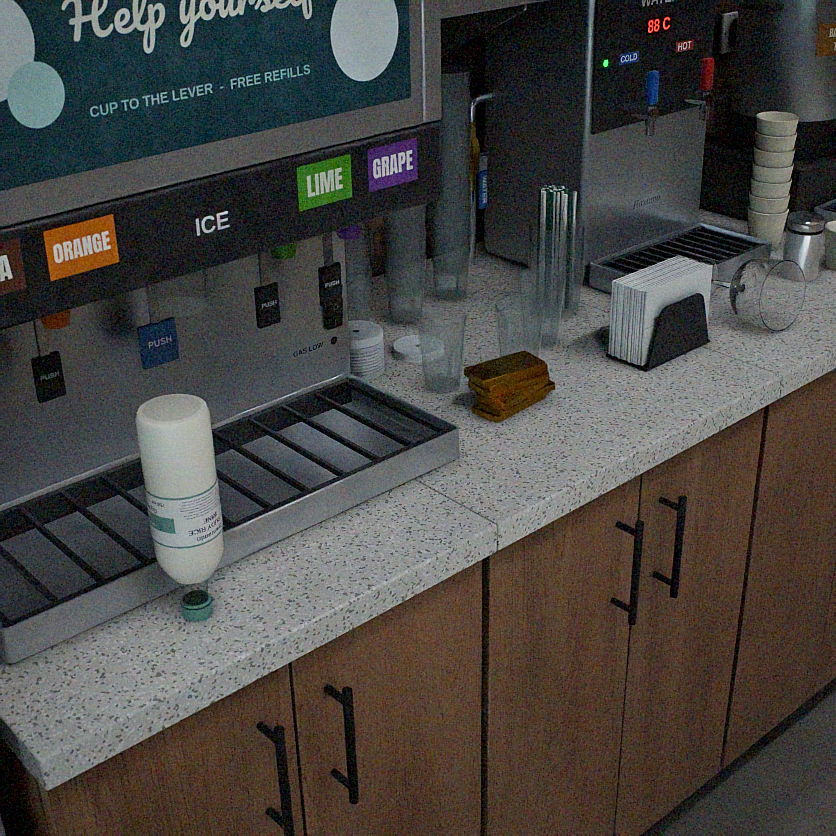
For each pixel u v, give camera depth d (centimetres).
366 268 224.8
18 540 146.2
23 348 141.7
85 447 151.9
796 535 209.7
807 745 241.2
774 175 223.9
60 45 111.7
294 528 146.9
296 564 141.9
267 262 152.7
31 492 148.8
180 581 129.0
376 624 142.8
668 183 223.8
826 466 208.7
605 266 214.0
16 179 113.2
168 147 122.8
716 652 204.1
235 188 129.9
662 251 220.2
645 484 171.7
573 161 208.4
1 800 132.8
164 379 156.5
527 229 222.1
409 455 156.2
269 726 136.4
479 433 169.4
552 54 204.2
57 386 138.4
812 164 237.3
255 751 136.2
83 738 116.5
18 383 142.8
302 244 164.2
